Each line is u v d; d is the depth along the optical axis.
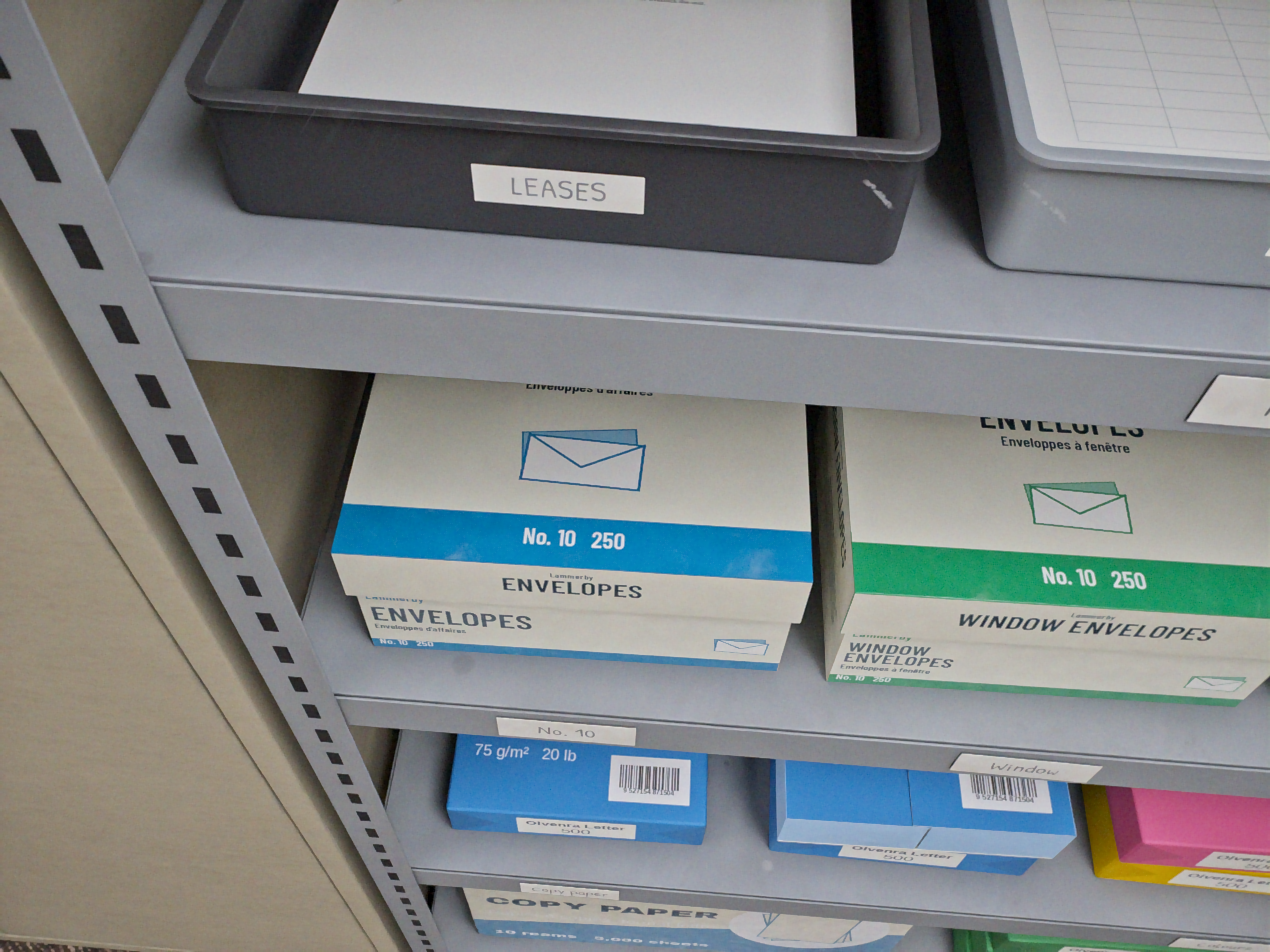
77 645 0.638
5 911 1.178
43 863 1.015
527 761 0.959
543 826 0.953
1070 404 0.413
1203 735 0.675
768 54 0.455
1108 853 0.939
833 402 0.422
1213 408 0.407
